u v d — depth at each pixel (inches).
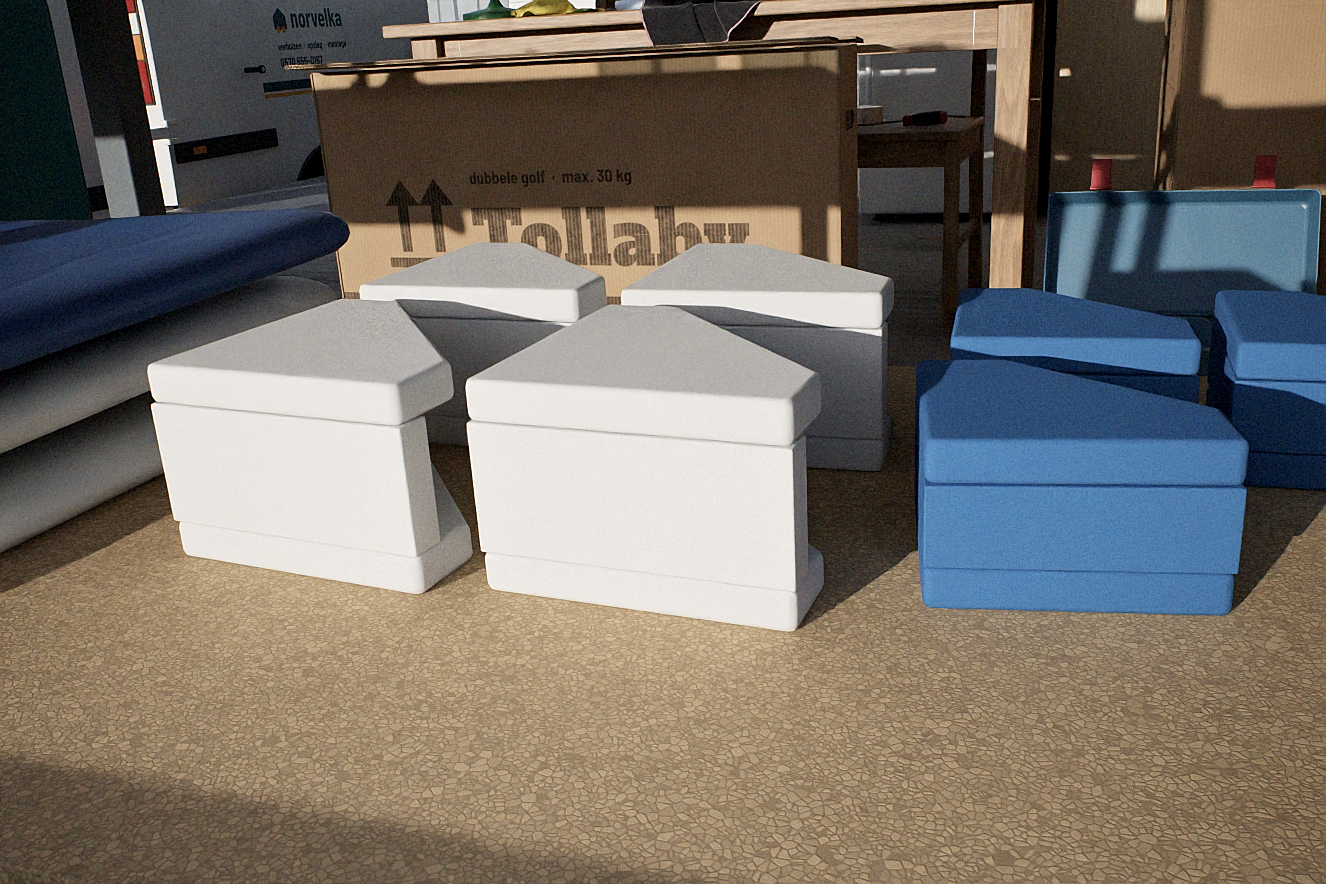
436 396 17.27
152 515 21.15
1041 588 15.74
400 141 94.72
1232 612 15.62
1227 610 15.43
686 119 86.77
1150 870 11.09
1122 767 12.60
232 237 25.25
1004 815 11.97
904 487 20.37
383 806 12.70
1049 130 184.97
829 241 86.29
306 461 17.47
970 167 121.52
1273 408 18.96
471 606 17.04
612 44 99.02
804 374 15.70
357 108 94.97
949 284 110.30
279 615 17.12
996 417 16.04
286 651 16.09
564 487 16.34
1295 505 18.73
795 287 20.81
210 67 244.26
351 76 94.22
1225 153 89.85
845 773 12.78
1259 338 18.95
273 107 264.10
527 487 16.58
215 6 244.84
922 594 16.18
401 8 310.89
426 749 13.67
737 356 16.73
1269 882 10.85
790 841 11.78
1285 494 19.16
